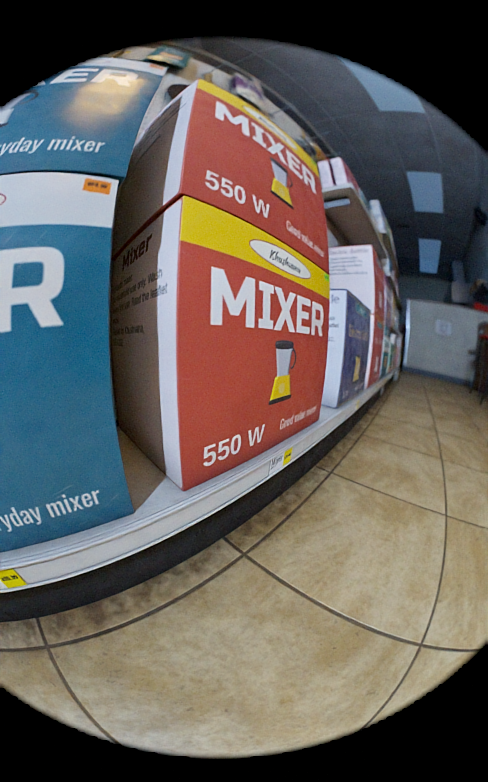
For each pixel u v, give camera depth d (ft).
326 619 0.493
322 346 1.107
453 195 2.886
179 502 0.618
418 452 1.654
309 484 1.407
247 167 0.510
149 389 0.705
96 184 0.284
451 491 0.997
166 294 0.540
